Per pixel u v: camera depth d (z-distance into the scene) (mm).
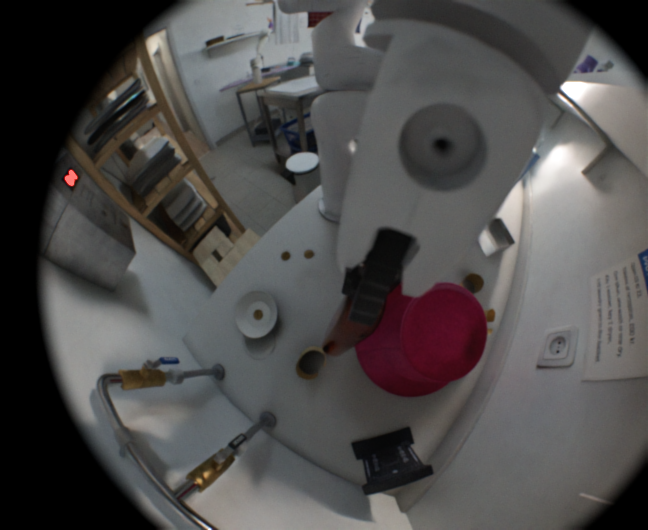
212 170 1626
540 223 497
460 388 367
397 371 313
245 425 251
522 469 120
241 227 1136
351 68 191
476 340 276
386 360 323
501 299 471
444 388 365
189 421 147
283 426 287
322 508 142
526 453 139
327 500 168
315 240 456
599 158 219
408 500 206
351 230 61
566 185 392
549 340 252
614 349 108
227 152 1773
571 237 316
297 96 873
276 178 1654
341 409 324
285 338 362
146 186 402
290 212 478
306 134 1318
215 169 1636
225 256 816
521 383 263
